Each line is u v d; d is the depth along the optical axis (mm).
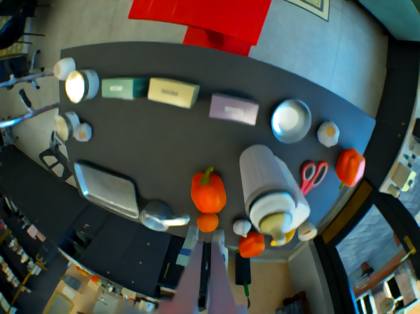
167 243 1458
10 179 1146
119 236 1357
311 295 1010
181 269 1223
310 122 247
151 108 305
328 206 361
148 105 303
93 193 456
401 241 370
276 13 720
